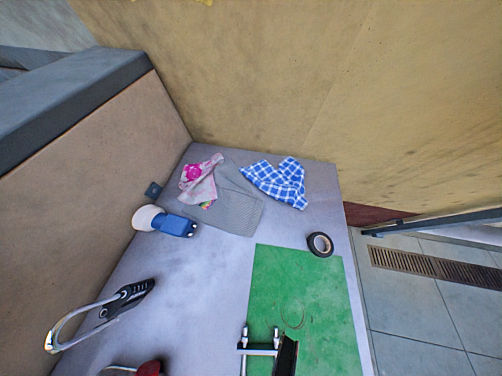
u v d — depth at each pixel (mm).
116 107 233
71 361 209
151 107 299
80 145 196
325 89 271
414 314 823
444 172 411
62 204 188
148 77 281
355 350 223
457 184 447
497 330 797
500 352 751
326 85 265
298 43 220
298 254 294
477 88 230
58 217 187
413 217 739
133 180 286
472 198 499
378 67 228
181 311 242
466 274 941
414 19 180
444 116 276
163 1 205
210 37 232
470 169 383
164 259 283
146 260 281
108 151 232
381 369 706
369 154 400
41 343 191
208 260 284
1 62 434
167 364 210
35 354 187
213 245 300
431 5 169
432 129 304
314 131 363
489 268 964
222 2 196
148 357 213
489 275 942
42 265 179
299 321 239
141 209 278
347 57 224
